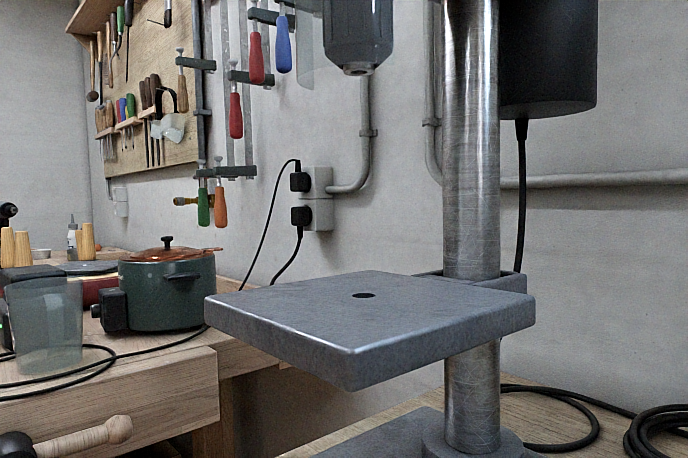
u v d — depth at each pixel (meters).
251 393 1.307
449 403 0.391
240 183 1.276
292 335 0.239
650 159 0.523
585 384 0.594
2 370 0.640
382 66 0.833
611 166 0.554
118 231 2.281
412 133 0.789
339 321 0.253
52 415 0.571
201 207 1.185
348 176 0.925
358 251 0.916
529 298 0.299
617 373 0.564
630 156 0.538
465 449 0.382
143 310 0.770
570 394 0.565
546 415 0.537
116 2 1.850
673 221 0.510
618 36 0.539
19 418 0.549
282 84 1.085
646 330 0.537
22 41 2.458
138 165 1.868
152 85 1.590
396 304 0.288
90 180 2.678
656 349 0.530
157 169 1.787
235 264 1.331
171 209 1.699
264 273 1.207
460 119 0.364
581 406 0.543
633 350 0.549
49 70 2.538
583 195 0.581
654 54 0.513
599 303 0.575
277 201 1.135
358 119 0.891
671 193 0.510
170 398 0.661
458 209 0.370
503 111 0.439
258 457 1.300
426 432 0.417
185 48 1.430
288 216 1.102
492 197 0.367
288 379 1.150
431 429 0.422
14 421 0.547
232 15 1.249
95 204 2.621
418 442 0.432
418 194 0.788
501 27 0.408
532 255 0.638
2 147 2.423
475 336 0.262
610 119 0.552
